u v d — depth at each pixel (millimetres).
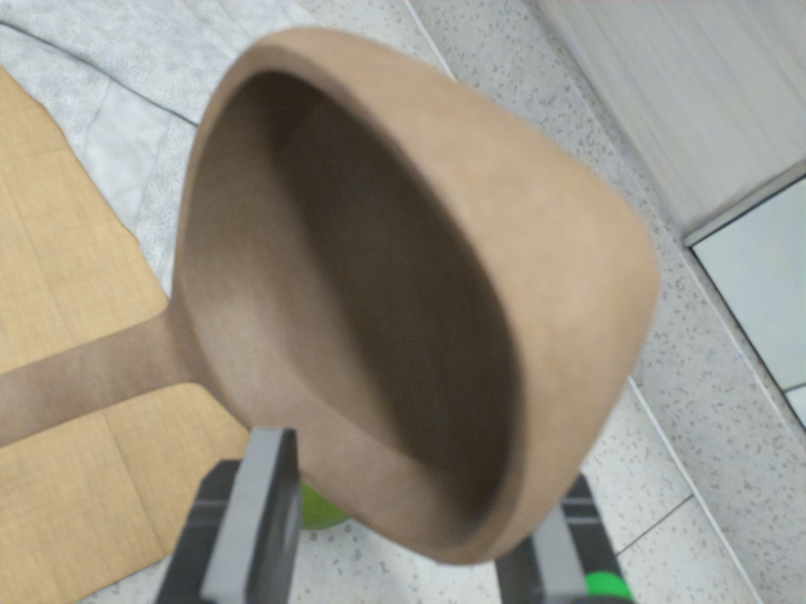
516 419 62
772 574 441
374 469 115
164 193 379
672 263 428
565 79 449
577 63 457
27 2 382
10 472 308
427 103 65
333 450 121
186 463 340
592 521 99
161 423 343
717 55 381
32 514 305
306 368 129
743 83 375
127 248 371
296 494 117
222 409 358
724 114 389
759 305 399
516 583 94
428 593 368
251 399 129
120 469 327
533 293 55
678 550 446
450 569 378
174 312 135
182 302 129
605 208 62
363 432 121
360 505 111
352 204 102
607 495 440
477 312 88
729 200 402
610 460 452
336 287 115
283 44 77
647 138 433
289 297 127
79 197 371
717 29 377
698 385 441
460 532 91
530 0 462
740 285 405
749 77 371
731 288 410
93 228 368
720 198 406
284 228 118
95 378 145
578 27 447
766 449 416
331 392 125
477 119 64
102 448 327
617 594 87
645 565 431
